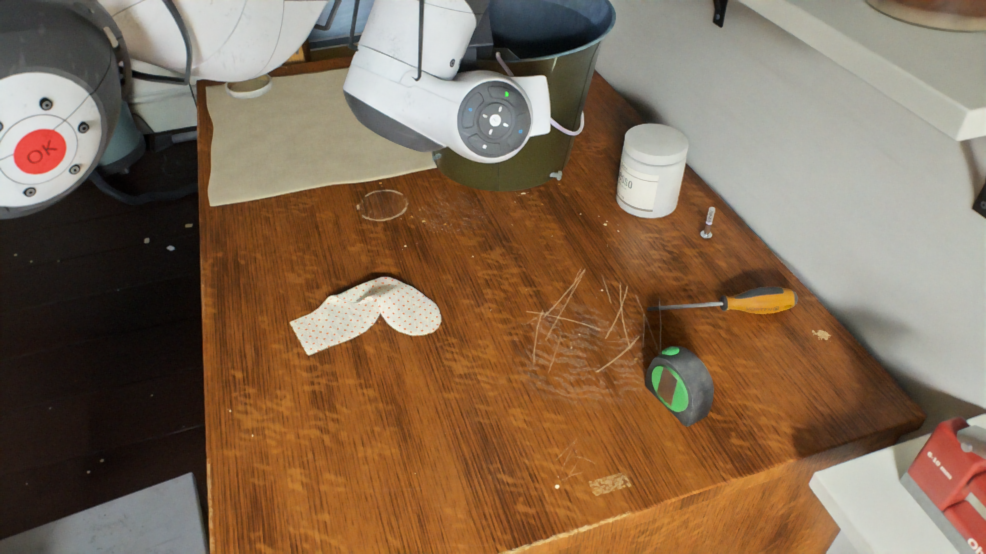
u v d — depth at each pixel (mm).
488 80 622
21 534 737
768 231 1020
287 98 1321
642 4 1220
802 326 867
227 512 692
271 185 1109
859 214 841
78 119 325
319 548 663
